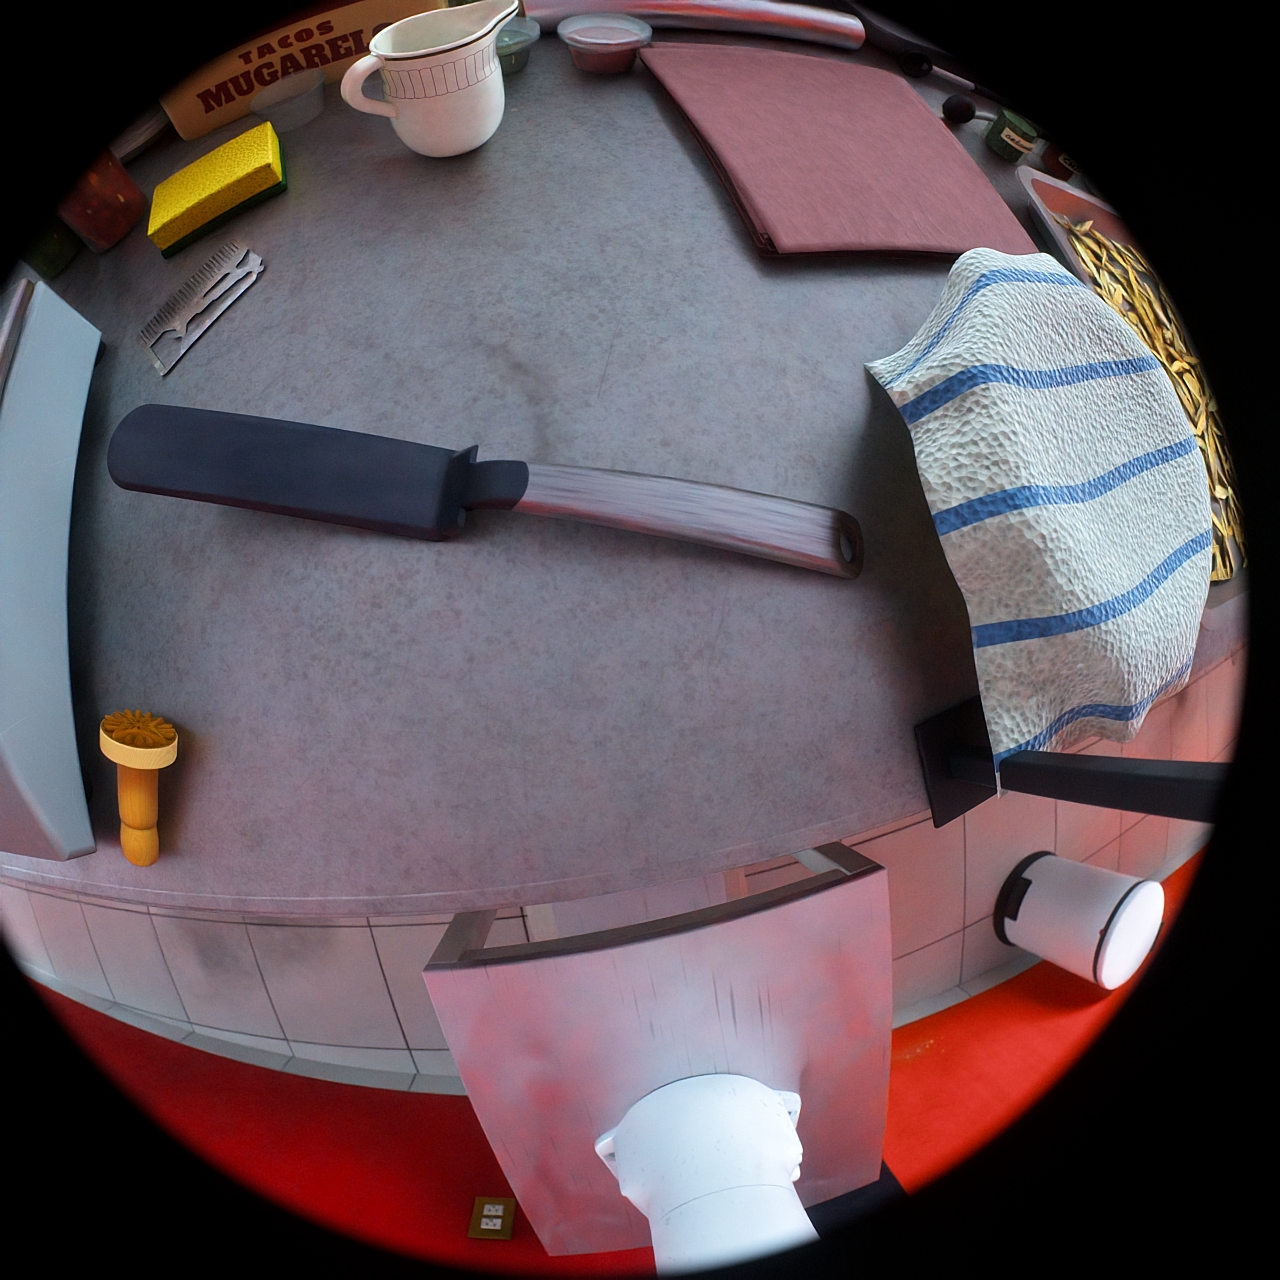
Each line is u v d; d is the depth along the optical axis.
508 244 0.258
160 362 0.251
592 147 0.269
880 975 0.394
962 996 1.023
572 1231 0.352
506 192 0.264
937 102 0.293
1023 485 0.169
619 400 0.247
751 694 0.232
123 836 0.200
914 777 0.227
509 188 0.264
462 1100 0.965
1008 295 0.180
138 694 0.230
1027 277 0.183
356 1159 0.700
